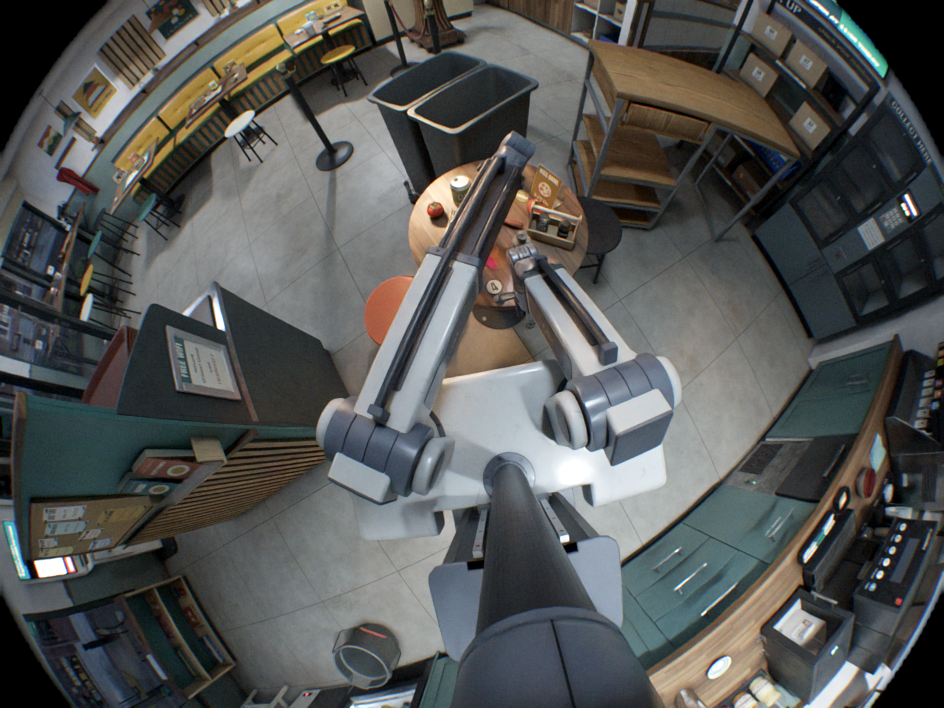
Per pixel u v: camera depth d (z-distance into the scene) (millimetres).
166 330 577
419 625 1523
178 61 1220
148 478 533
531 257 681
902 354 619
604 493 544
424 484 411
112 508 508
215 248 2042
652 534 1501
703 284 1680
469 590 334
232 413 733
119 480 470
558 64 2081
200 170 2295
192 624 1480
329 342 1808
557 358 551
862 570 339
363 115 2113
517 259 703
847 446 713
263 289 1915
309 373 1371
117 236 2302
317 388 1372
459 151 1085
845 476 623
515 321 1727
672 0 1109
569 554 333
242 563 1647
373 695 1205
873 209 549
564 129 1927
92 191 1500
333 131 2112
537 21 2236
